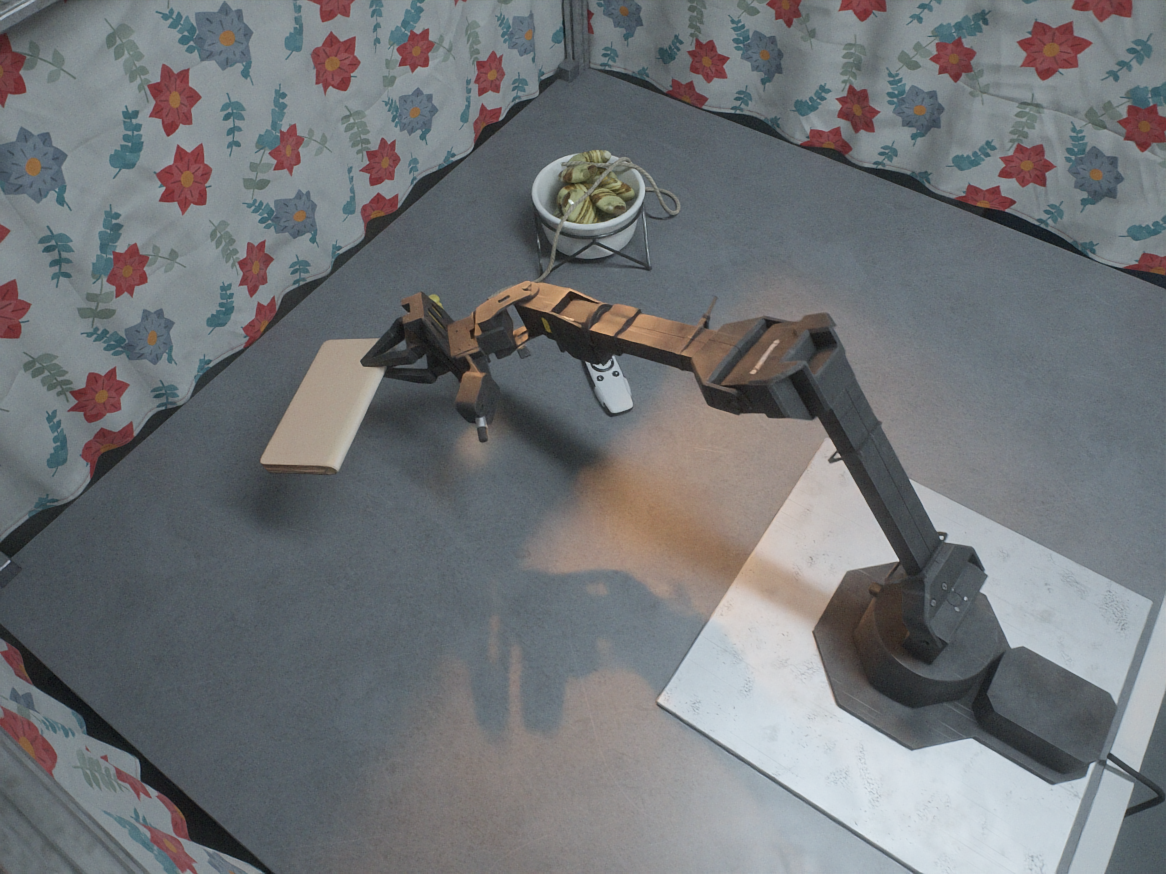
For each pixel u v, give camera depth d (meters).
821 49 1.286
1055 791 0.850
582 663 0.949
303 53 1.077
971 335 1.191
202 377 1.735
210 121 1.026
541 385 1.165
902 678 0.860
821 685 0.918
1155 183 1.137
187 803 1.559
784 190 1.368
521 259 1.300
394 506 1.068
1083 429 1.099
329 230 1.276
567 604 0.988
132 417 1.125
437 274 1.288
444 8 1.240
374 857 0.845
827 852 0.835
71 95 0.863
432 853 0.846
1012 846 0.824
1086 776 0.857
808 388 0.704
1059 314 1.208
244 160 1.092
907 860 0.820
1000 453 1.083
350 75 1.164
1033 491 1.051
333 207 1.255
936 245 1.290
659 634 0.965
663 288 1.258
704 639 0.951
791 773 0.869
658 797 0.869
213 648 0.971
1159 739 1.678
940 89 1.245
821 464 1.072
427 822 0.862
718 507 1.053
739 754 0.881
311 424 0.936
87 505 1.082
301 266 1.262
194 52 0.963
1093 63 1.099
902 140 1.338
